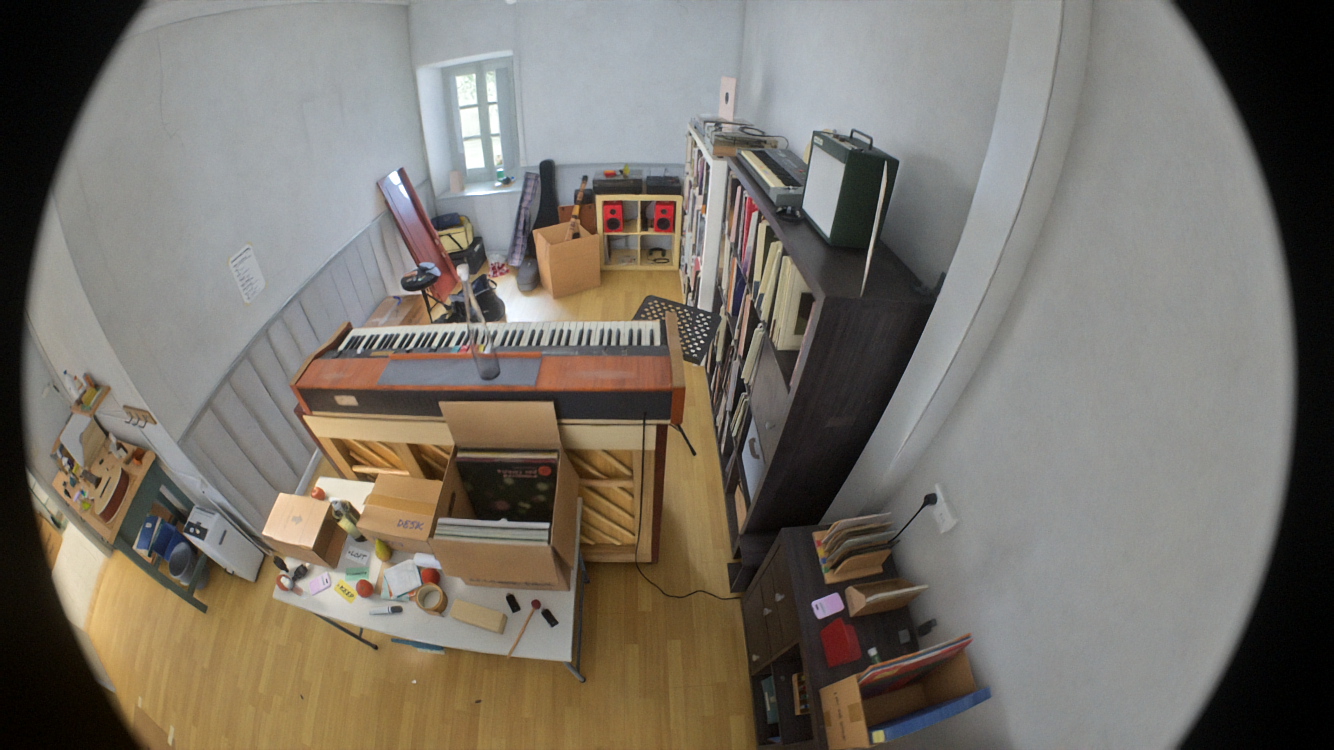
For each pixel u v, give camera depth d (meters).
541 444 1.225
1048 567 0.611
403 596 1.108
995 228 0.715
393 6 2.299
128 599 1.024
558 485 1.134
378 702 1.315
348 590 1.093
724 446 2.445
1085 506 0.540
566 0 2.731
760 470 1.705
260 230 1.666
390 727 1.238
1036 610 0.612
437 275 3.190
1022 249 0.699
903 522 1.252
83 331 0.616
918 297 1.060
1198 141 0.190
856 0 1.196
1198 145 0.194
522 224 3.917
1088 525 0.523
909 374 1.112
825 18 1.504
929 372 1.013
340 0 1.639
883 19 1.067
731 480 2.218
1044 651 0.546
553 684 1.538
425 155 3.605
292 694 1.190
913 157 1.124
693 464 2.496
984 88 0.723
